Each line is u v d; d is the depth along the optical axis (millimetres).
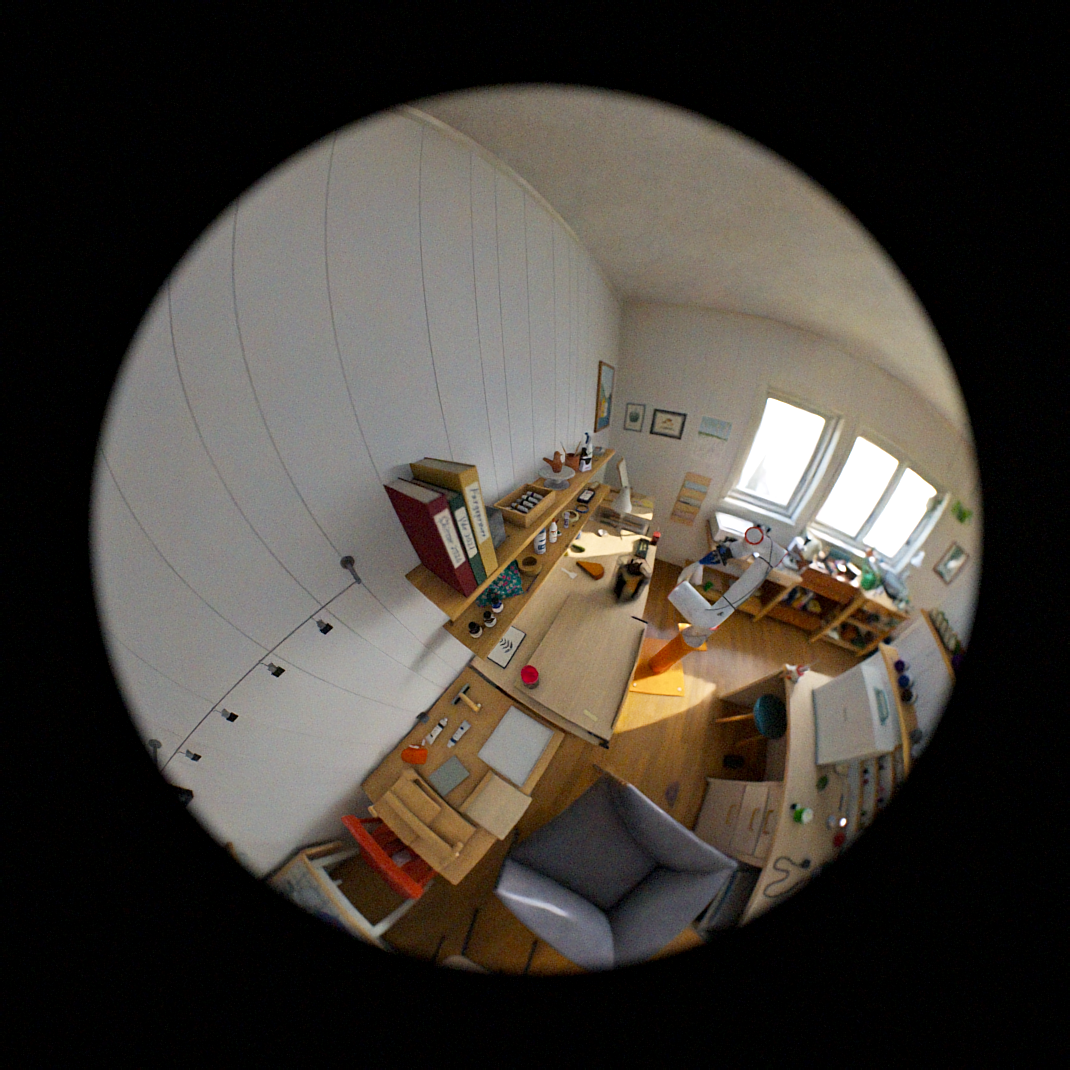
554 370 762
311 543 274
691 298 807
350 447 294
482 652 596
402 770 471
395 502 366
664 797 625
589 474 972
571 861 279
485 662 885
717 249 305
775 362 779
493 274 350
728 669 1219
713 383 1165
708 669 1267
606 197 220
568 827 427
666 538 2168
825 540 1027
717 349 999
